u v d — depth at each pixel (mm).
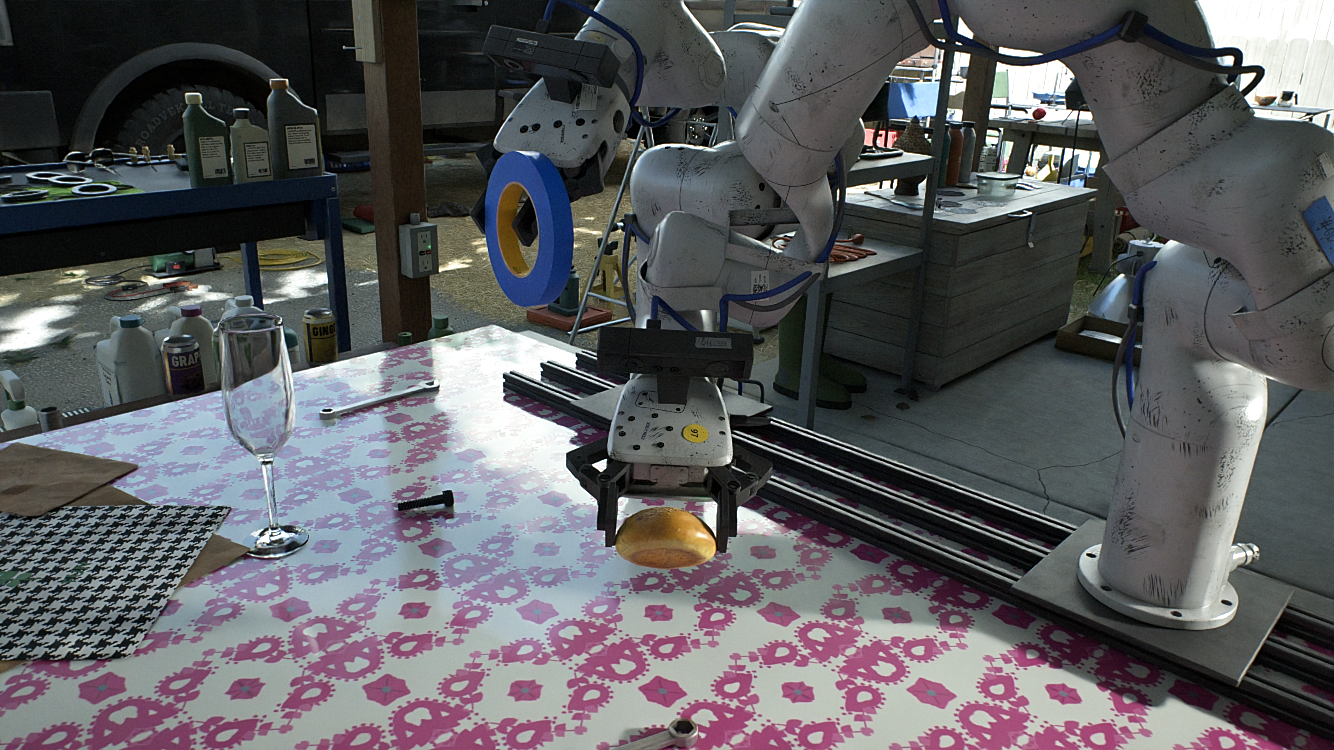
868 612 844
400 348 1446
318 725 687
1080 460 2893
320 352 2076
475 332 1530
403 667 750
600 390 1277
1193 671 769
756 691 739
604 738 685
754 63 1105
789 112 731
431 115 5508
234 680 729
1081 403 3336
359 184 6846
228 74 4985
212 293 4204
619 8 919
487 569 886
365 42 2108
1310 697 725
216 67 5366
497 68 5743
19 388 2051
